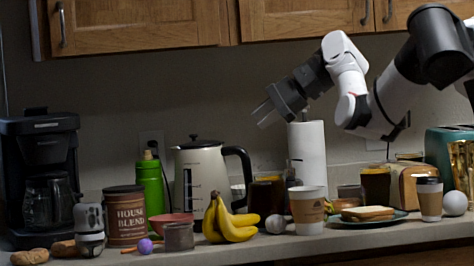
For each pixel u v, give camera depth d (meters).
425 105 3.623
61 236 3.035
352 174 3.560
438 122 3.635
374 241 2.935
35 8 3.064
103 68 3.401
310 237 2.930
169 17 3.104
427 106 3.624
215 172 3.152
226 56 3.478
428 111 3.626
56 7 3.028
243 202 3.170
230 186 3.432
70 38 3.042
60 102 3.379
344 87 2.820
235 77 3.488
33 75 3.358
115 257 2.858
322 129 3.413
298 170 3.400
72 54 3.046
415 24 2.540
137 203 2.990
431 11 2.534
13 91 3.348
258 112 2.993
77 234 2.880
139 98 3.428
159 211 3.222
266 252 2.875
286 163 3.330
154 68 3.433
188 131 3.465
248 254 2.865
